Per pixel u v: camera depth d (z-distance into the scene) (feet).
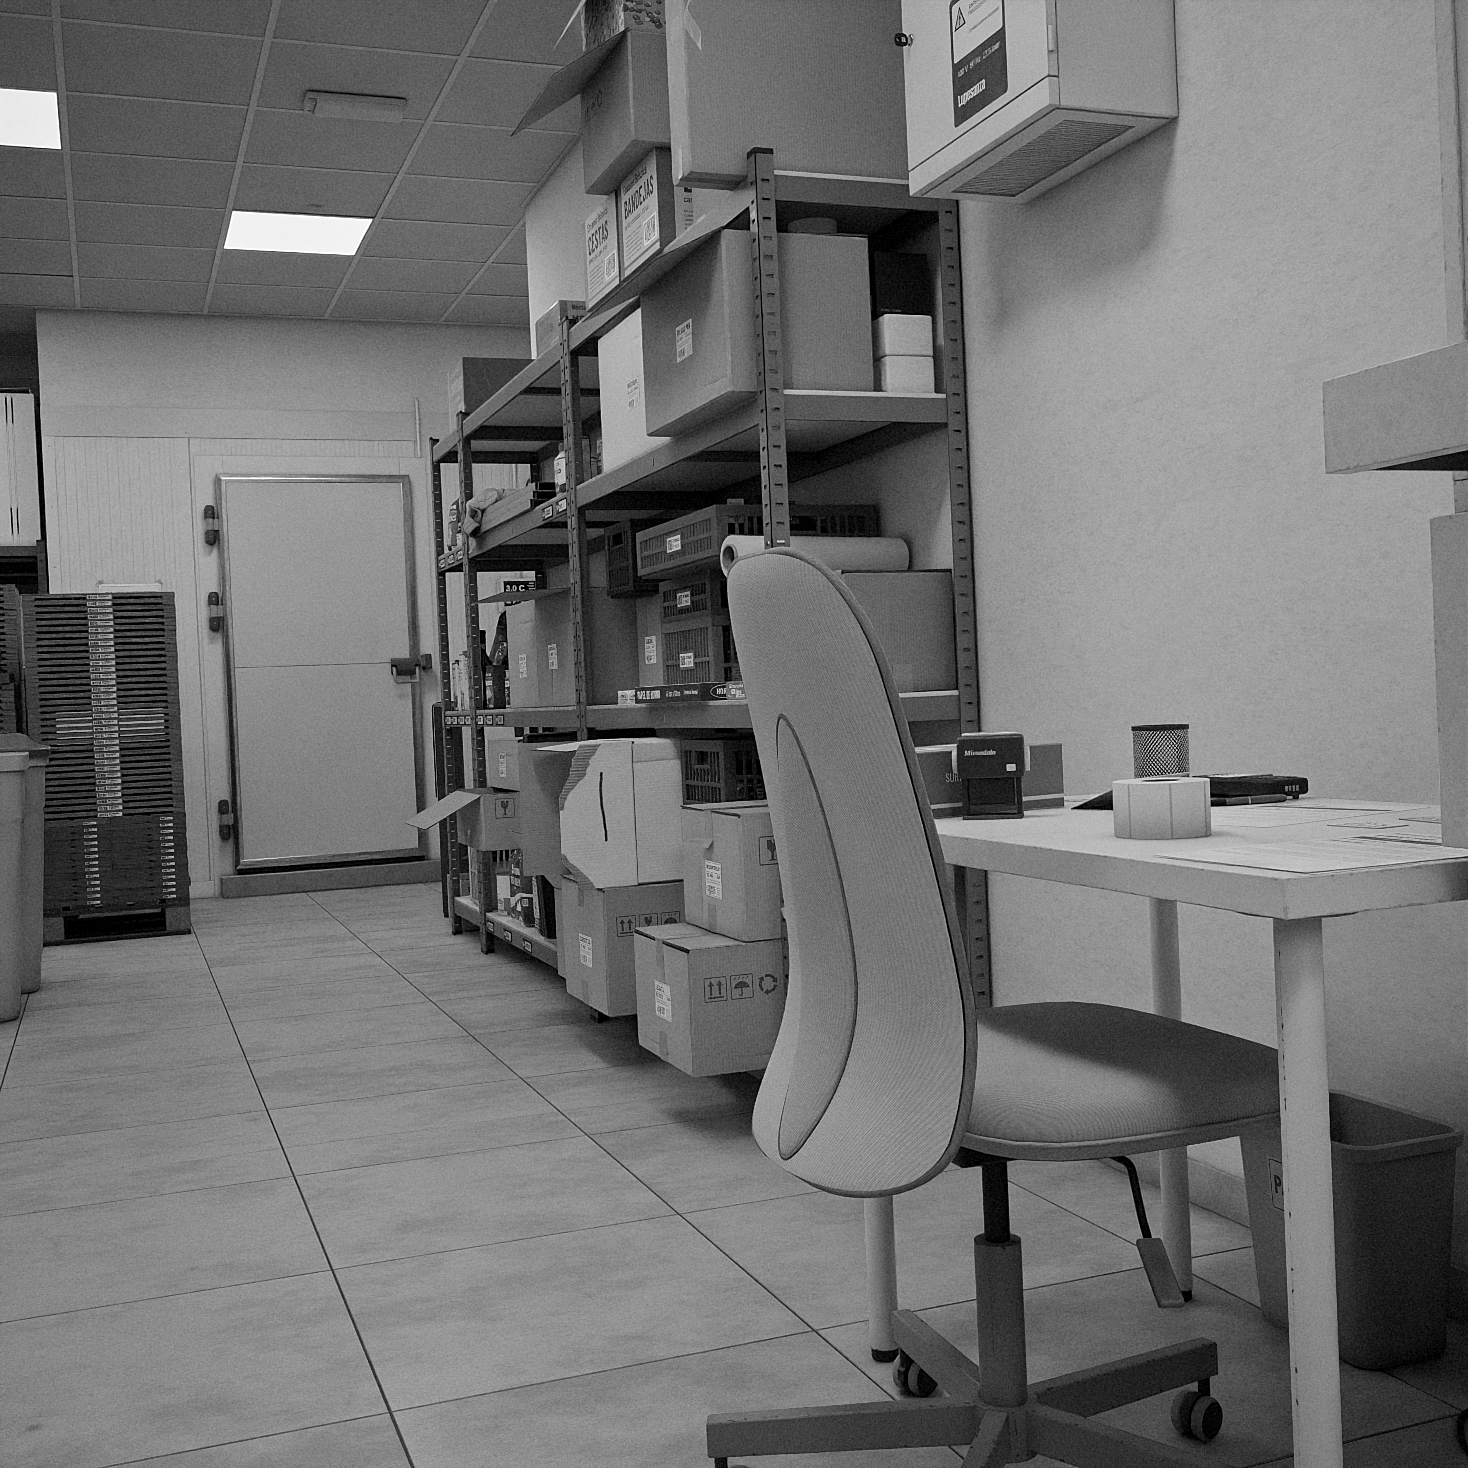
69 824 22.618
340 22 16.315
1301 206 8.182
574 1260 8.862
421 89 18.170
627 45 12.493
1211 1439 6.456
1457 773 4.475
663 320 12.095
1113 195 9.671
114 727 22.823
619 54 12.689
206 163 20.273
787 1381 7.179
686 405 11.722
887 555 12.148
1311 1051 4.609
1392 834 5.386
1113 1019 6.410
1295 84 8.181
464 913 21.203
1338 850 4.994
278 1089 13.248
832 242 11.190
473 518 19.104
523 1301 8.285
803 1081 5.690
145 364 27.456
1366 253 7.781
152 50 16.794
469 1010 16.346
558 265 21.123
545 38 16.929
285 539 28.004
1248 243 8.568
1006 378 10.899
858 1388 7.074
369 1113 12.319
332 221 22.888
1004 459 10.972
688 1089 12.630
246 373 28.026
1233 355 8.722
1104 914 10.112
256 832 27.829
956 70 9.673
